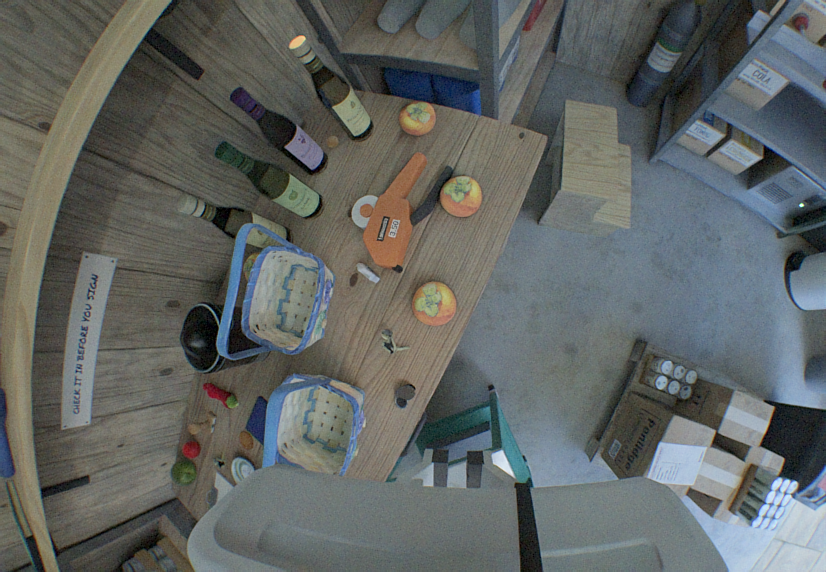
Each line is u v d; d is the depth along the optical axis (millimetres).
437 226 535
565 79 1329
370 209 535
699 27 674
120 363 464
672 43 758
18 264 182
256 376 608
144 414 553
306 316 582
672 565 51
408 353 524
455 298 513
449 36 534
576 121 870
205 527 69
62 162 174
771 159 771
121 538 506
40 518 188
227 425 621
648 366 982
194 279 597
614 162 825
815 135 529
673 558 53
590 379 1172
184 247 538
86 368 387
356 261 570
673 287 1104
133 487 545
